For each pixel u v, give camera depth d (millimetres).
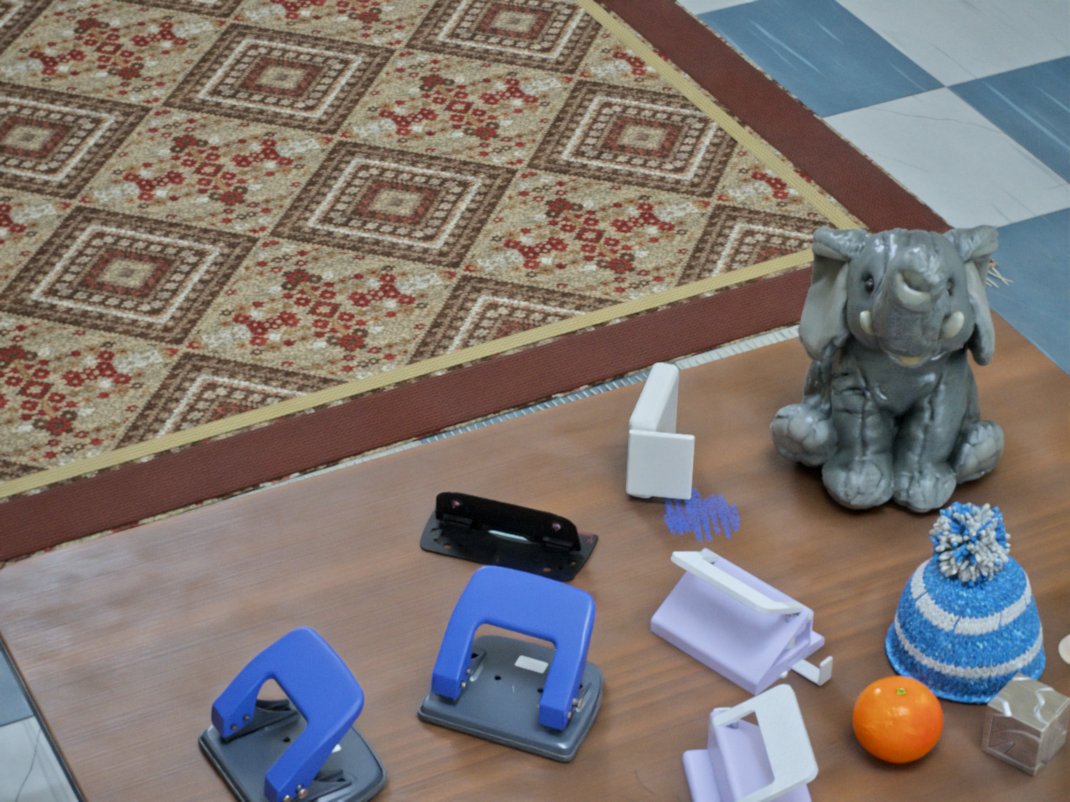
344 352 2766
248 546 1985
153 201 3004
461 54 3301
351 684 1735
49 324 2799
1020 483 2064
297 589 1945
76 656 1881
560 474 2064
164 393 2700
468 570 1966
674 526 2012
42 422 2656
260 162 3078
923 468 2022
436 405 2688
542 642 1901
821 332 2008
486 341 2787
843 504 2024
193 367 2739
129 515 2534
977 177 3083
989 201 3040
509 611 1817
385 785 1779
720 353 2780
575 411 2132
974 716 1845
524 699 1832
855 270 1969
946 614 1844
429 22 3369
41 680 1859
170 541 1988
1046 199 3045
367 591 1944
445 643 1819
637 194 3034
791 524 2017
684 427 2117
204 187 3031
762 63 3301
